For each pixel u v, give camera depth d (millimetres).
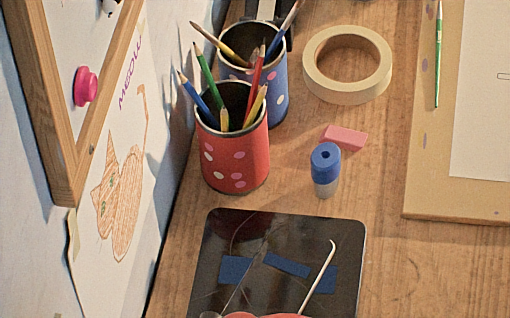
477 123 1532
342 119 1559
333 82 1562
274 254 1427
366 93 1561
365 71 1603
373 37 1603
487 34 1617
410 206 1467
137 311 1391
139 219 1350
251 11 1641
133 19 1165
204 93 1456
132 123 1279
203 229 1472
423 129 1532
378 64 1606
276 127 1556
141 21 1258
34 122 980
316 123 1557
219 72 1513
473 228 1456
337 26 1617
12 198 960
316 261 1420
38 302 1048
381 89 1574
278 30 1504
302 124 1557
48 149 1002
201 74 1585
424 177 1490
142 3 1189
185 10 1460
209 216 1472
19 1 881
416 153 1511
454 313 1391
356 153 1527
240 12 1672
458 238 1449
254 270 1416
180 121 1499
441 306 1397
